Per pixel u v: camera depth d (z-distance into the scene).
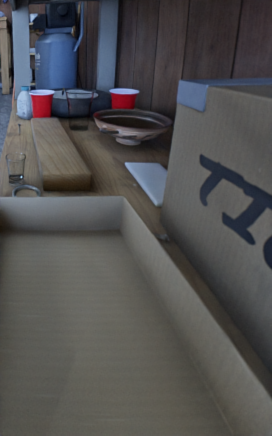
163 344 0.180
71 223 0.320
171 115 0.761
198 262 0.243
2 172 0.504
